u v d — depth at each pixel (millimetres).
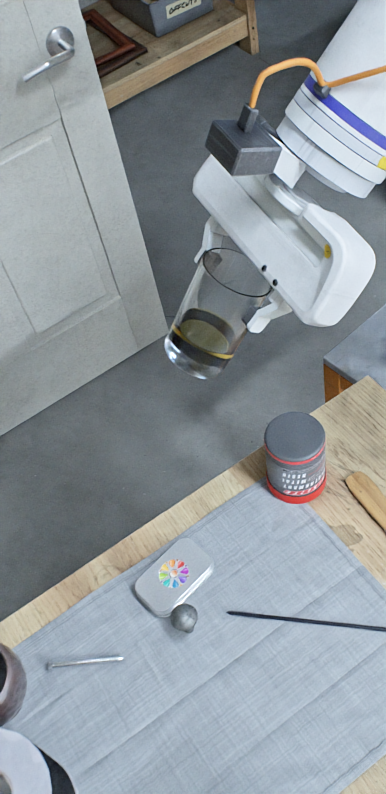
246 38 3140
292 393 2137
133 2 3048
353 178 611
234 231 688
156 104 3085
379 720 804
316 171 622
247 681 850
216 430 2108
